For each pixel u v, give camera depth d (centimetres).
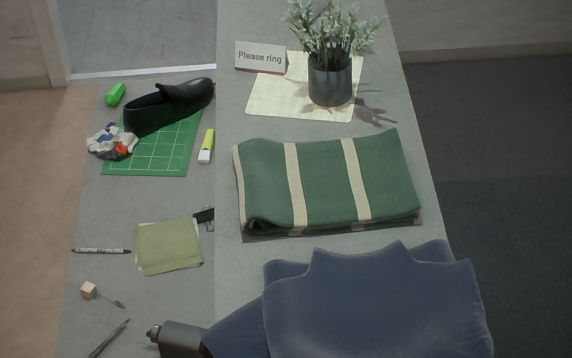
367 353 125.2
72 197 316.1
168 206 205.2
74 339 176.9
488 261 283.9
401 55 365.5
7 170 329.0
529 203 303.0
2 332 270.5
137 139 222.7
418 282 136.0
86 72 375.1
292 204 150.2
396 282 137.0
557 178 311.8
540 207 301.2
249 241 146.9
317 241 146.2
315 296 135.4
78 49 389.0
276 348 124.2
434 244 141.0
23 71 362.2
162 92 230.8
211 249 194.3
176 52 383.0
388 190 151.7
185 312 181.2
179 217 202.3
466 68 364.6
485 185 310.9
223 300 137.6
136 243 195.7
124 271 190.5
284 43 190.8
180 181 211.6
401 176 153.6
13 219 308.8
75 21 407.2
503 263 282.9
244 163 155.2
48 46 352.9
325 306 133.8
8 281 286.6
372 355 124.4
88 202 207.5
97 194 209.4
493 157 321.9
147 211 204.3
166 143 222.1
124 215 203.6
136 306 182.9
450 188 310.6
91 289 183.7
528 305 269.3
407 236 146.1
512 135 330.9
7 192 319.7
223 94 177.9
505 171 315.9
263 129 168.9
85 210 205.4
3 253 296.4
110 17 408.1
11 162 332.5
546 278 277.1
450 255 140.0
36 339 268.0
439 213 149.7
